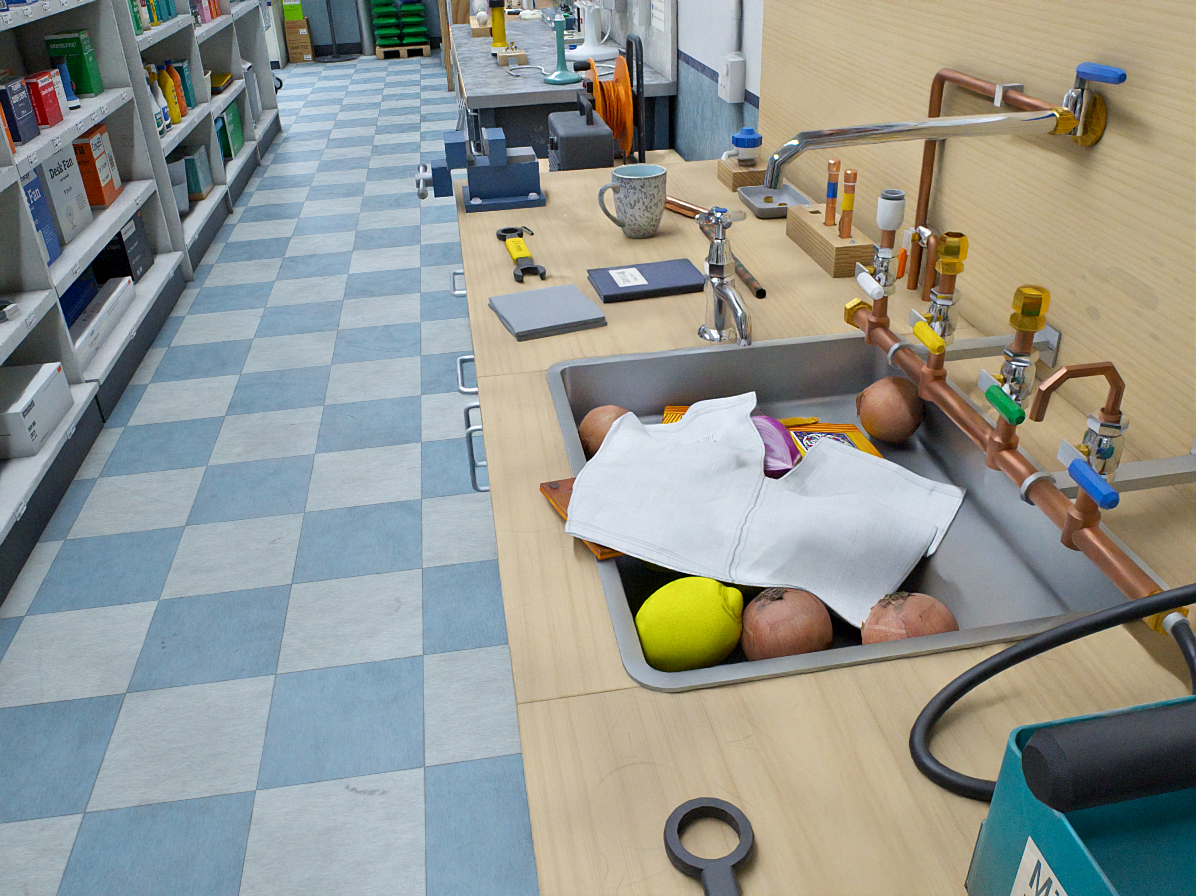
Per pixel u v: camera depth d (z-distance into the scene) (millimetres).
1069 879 417
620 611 737
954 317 907
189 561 2303
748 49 1974
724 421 1052
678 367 1138
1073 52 928
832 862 546
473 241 1535
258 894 1518
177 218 3882
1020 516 912
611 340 1184
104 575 2264
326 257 4204
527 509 870
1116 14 860
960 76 1102
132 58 3565
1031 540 897
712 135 2319
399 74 8444
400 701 1881
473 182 1675
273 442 2793
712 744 626
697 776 604
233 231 4596
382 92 7696
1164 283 843
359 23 9416
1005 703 646
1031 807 443
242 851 1590
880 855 549
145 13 3832
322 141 6223
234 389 3105
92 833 1626
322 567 2265
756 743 625
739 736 631
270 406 2991
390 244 4324
